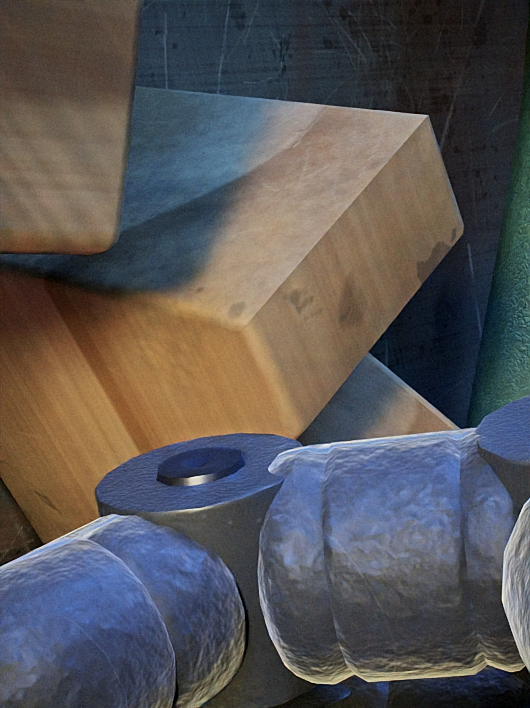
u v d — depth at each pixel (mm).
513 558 94
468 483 99
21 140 149
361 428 250
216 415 207
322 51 321
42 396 237
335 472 102
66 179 154
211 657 100
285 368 193
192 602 99
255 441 112
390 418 252
